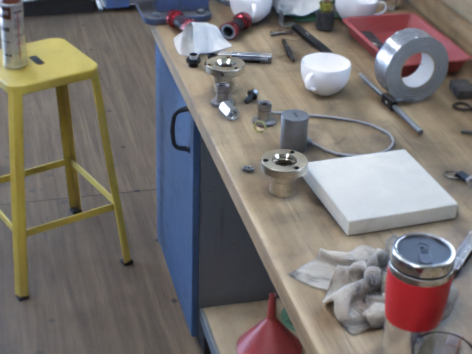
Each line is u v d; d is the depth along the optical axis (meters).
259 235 1.605
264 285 2.587
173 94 2.521
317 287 1.478
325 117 1.977
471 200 1.714
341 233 1.612
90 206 3.333
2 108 3.965
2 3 2.631
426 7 2.484
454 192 1.736
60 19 4.840
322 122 1.961
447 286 1.255
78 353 2.672
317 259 1.540
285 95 2.065
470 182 1.752
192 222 2.440
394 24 2.398
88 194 3.401
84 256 3.076
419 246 1.274
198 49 2.214
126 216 3.285
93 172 3.534
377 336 1.383
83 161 3.602
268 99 2.046
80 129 3.821
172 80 2.516
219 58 2.071
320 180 1.701
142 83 4.203
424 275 1.231
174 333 2.760
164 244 2.903
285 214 1.659
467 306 1.447
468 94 2.070
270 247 1.572
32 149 3.671
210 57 2.141
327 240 1.594
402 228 1.630
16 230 2.784
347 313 1.395
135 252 3.103
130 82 4.209
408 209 1.625
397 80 2.012
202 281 2.532
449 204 1.643
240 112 1.990
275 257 1.548
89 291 2.919
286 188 1.698
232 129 1.924
